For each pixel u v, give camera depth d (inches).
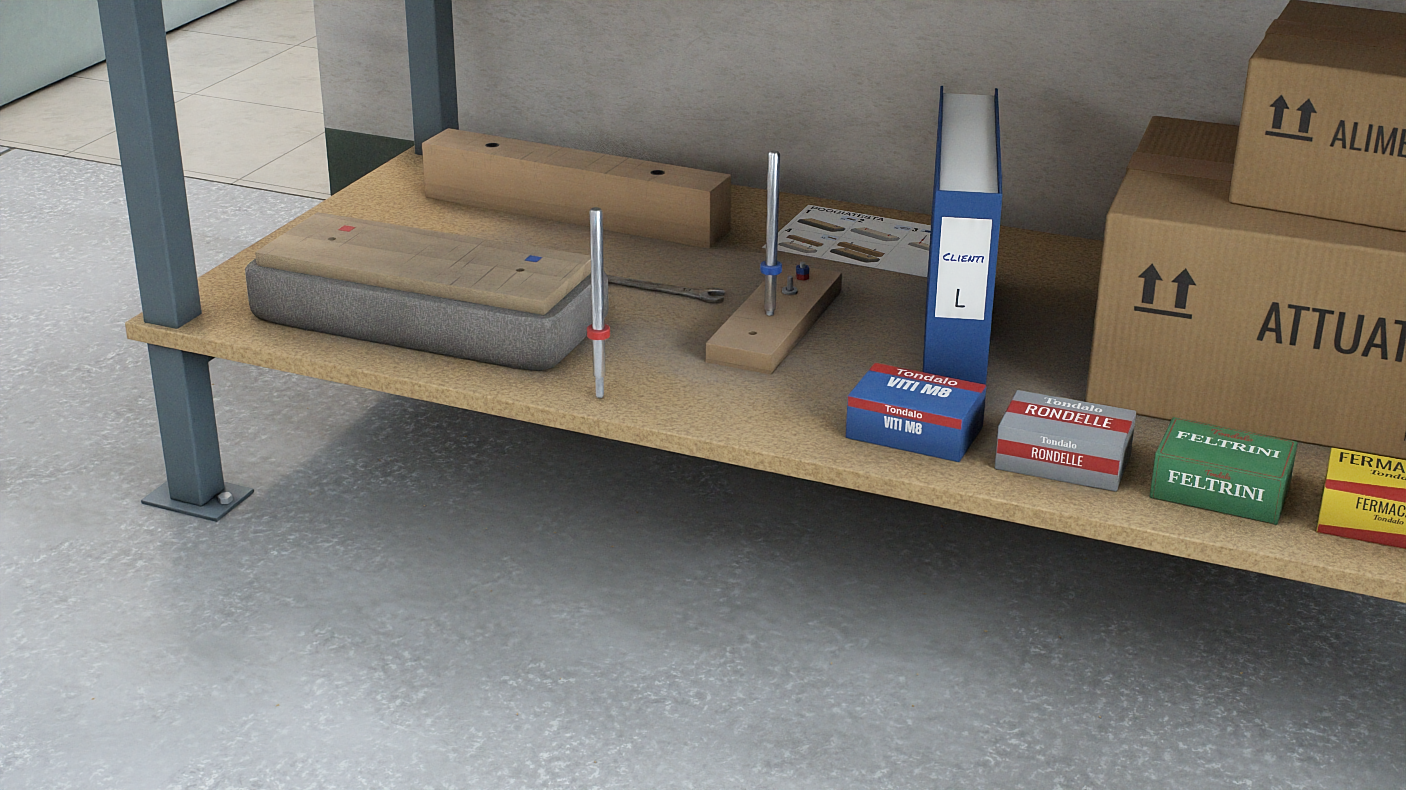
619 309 76.27
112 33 69.02
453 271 72.30
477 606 71.92
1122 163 82.80
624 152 92.44
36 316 95.61
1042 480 63.83
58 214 108.38
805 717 65.79
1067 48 81.50
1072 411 64.65
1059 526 62.14
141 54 69.04
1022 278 79.49
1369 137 62.82
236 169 115.38
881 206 88.29
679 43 88.68
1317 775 63.08
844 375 70.97
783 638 70.15
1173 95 80.59
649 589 73.10
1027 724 65.52
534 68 92.35
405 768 63.05
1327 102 62.95
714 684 67.51
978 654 69.33
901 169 87.06
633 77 90.43
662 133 91.15
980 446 65.98
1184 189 67.29
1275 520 61.18
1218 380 66.40
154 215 72.10
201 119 123.95
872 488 64.36
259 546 75.73
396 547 75.74
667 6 88.08
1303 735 65.06
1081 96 82.20
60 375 89.55
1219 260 64.44
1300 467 64.79
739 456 65.95
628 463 82.22
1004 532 77.21
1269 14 77.54
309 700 66.43
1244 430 66.88
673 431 66.80
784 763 63.47
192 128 122.29
